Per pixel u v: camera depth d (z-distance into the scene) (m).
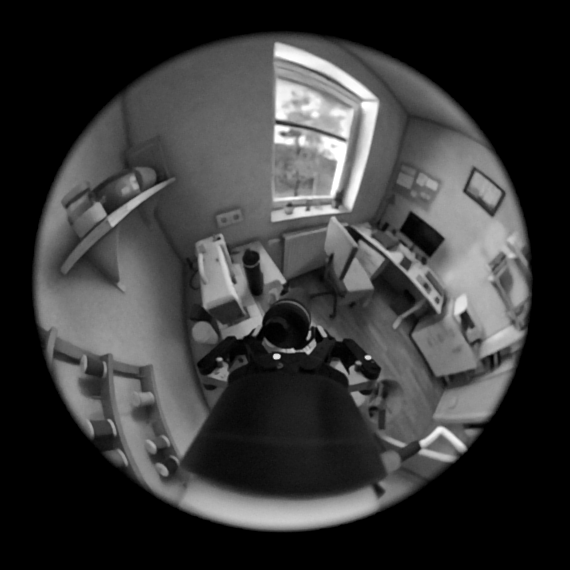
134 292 0.254
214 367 0.077
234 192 0.637
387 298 1.546
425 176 0.609
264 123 0.369
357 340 1.204
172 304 0.492
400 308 1.305
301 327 0.159
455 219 0.515
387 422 0.438
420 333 0.974
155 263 0.427
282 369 0.078
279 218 0.944
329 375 0.068
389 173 0.958
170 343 0.359
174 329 0.430
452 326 0.571
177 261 0.697
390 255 1.046
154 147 0.181
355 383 0.063
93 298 0.093
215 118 0.258
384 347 1.125
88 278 0.083
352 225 1.344
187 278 0.718
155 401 0.124
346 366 0.097
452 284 0.742
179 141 0.266
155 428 0.080
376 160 0.770
